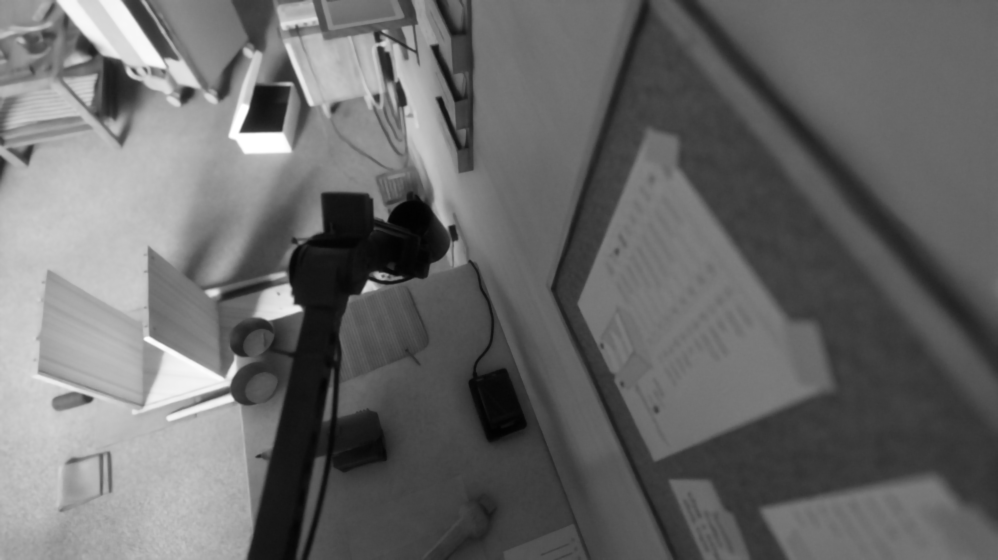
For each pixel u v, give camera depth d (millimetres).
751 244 279
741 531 381
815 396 265
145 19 1979
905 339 206
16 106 2085
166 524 1483
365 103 2409
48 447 1573
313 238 546
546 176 602
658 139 335
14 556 1425
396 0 1155
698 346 362
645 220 384
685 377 394
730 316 315
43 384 1669
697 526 453
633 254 420
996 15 154
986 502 193
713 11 266
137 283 1872
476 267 1154
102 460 1557
